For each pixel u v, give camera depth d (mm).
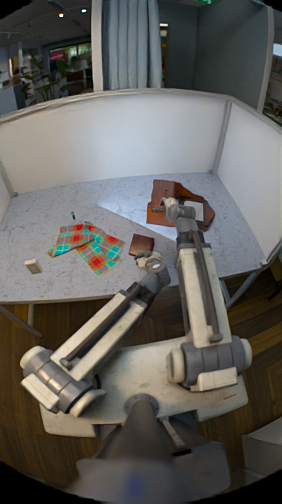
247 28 703
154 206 1026
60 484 476
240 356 356
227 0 588
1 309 921
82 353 391
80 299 877
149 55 878
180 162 1359
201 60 1544
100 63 783
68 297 856
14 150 1033
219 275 937
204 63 1515
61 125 1004
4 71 3674
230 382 327
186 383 350
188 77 1841
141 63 850
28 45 4802
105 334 446
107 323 443
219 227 1120
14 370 1182
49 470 592
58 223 1119
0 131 899
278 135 725
